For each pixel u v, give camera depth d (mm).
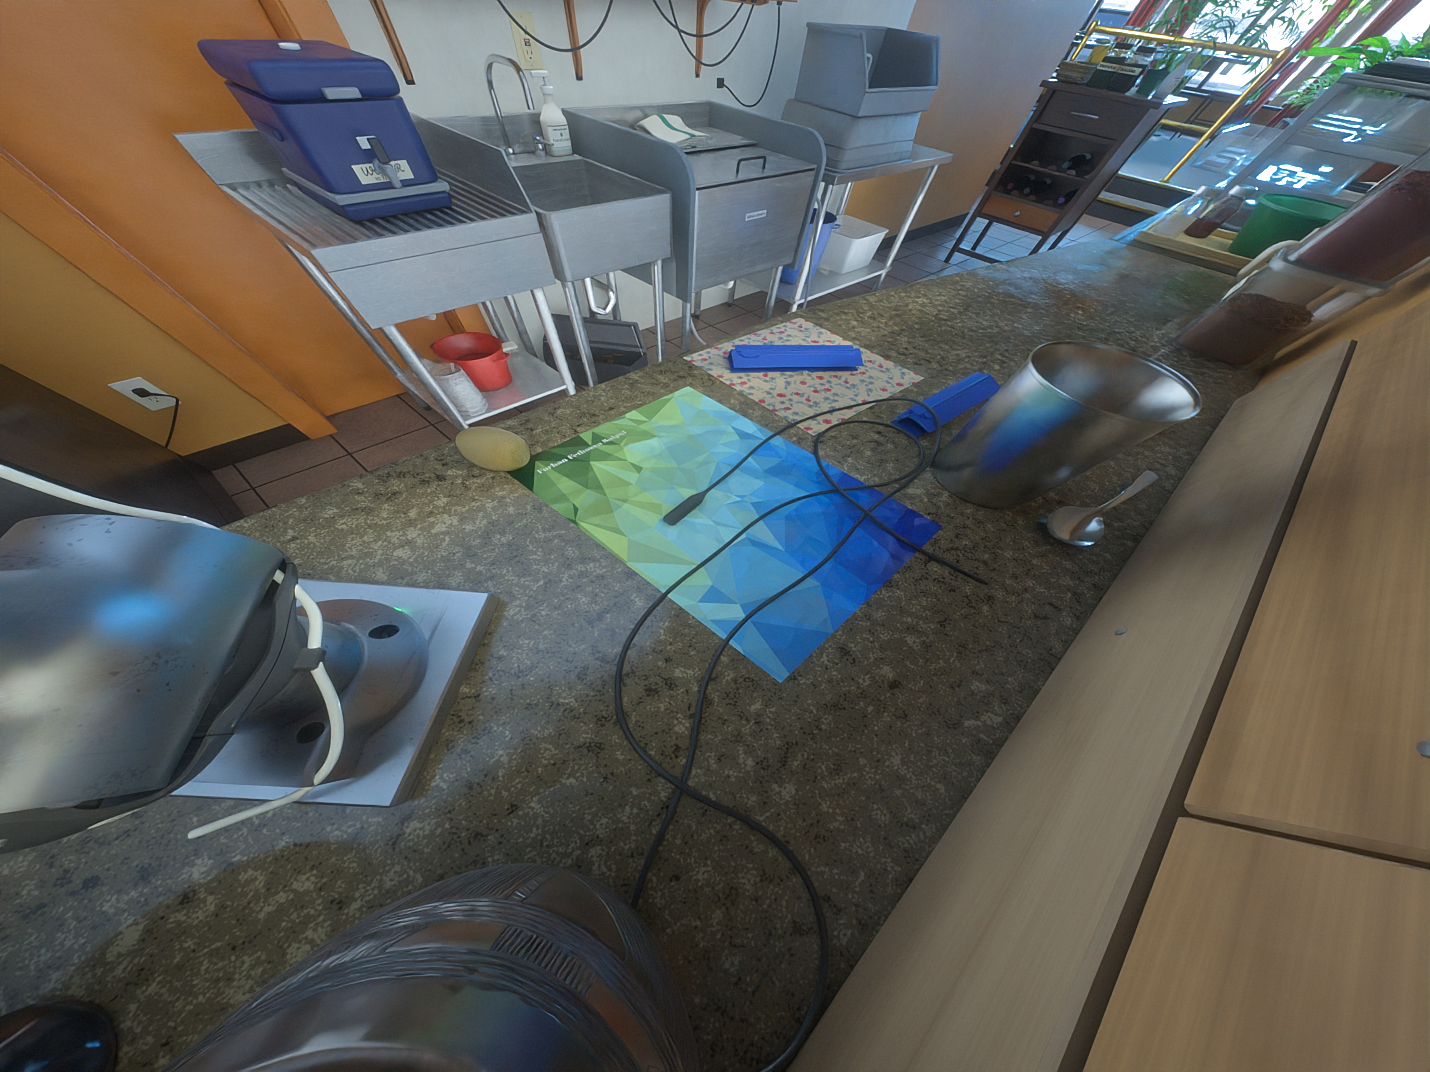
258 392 1346
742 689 257
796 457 383
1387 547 184
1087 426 261
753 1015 178
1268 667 175
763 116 1437
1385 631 154
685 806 220
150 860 192
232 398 1328
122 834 196
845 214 2532
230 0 880
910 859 214
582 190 1383
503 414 1732
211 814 203
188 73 913
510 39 1111
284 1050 74
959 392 427
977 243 3151
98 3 801
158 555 141
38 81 821
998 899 166
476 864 200
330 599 254
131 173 962
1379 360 337
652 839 210
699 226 1313
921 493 369
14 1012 158
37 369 1037
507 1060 75
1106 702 218
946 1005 146
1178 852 140
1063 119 2259
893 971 172
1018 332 561
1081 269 714
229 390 1308
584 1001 92
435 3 990
